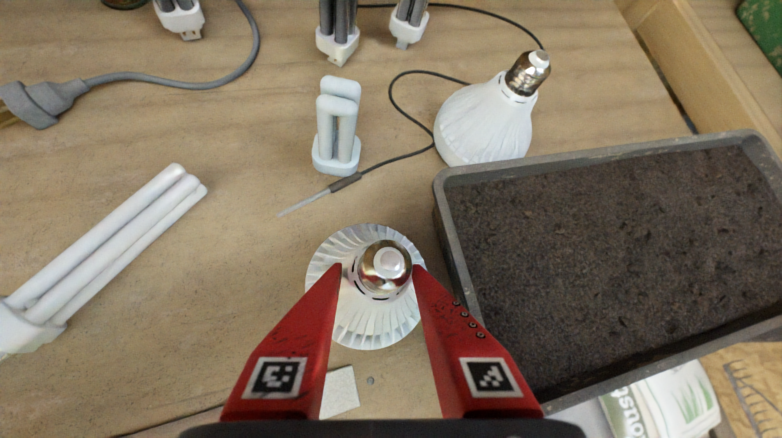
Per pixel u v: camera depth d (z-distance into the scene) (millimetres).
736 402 1124
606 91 383
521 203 258
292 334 108
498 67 363
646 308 246
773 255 281
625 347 235
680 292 254
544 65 211
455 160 278
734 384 977
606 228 261
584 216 264
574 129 352
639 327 239
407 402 231
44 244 222
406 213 281
